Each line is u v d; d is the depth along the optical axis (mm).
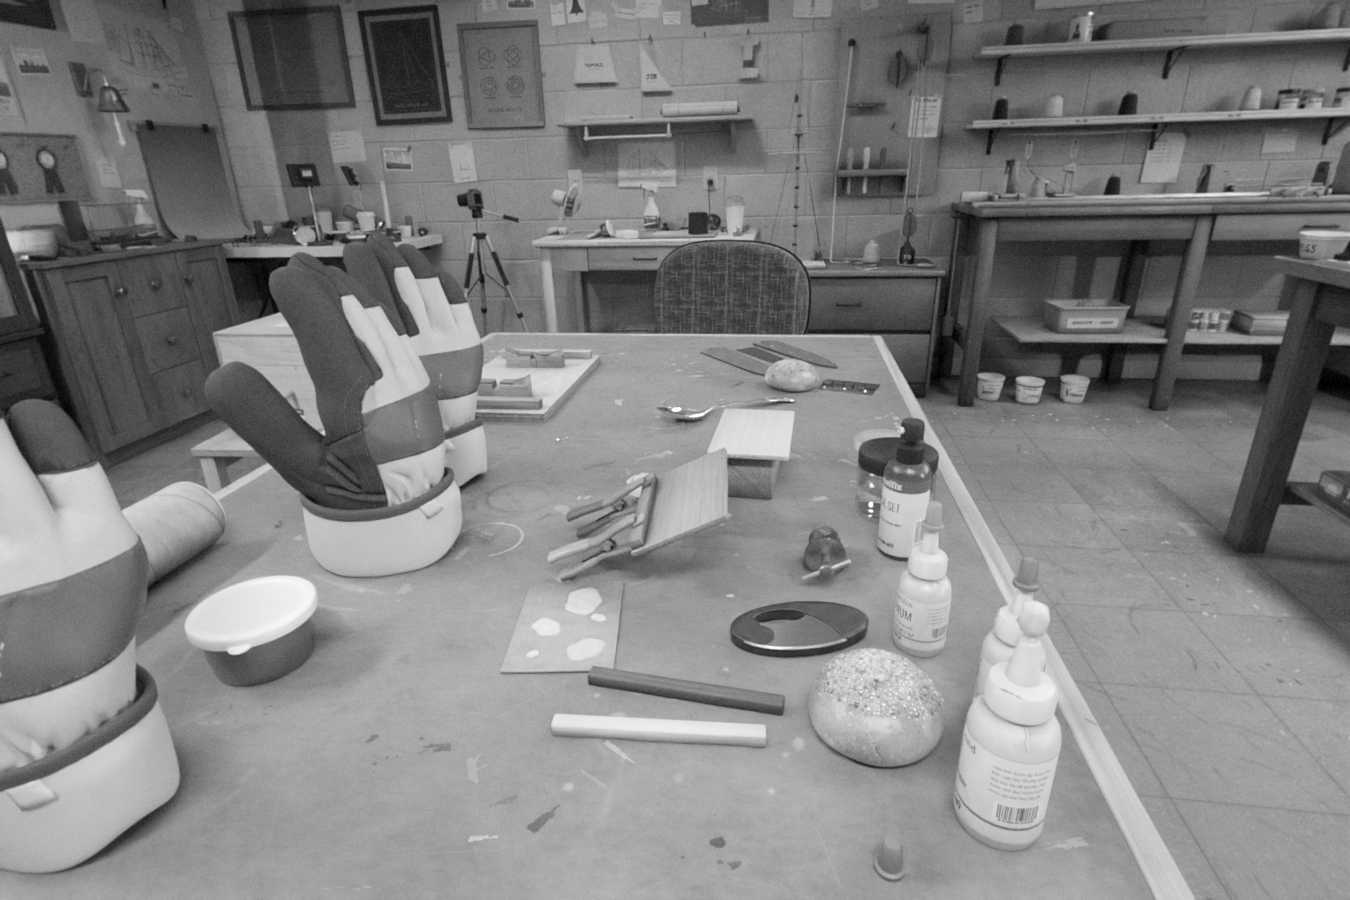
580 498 699
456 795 370
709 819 352
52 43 2993
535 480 742
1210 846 1176
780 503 677
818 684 405
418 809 362
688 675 452
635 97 3530
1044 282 3550
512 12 3477
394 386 542
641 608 522
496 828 350
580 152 3663
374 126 3775
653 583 553
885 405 940
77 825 323
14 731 307
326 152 3864
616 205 3731
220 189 3873
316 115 3800
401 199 3893
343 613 526
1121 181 3341
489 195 3813
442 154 3773
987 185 3433
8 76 2824
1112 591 1868
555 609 520
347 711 430
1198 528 2169
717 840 341
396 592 551
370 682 454
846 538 611
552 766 386
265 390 512
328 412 510
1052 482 2501
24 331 2517
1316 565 1959
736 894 316
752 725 399
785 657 465
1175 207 2841
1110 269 3483
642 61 3442
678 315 1800
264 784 380
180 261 3129
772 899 313
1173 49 3091
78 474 324
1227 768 1323
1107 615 1772
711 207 3662
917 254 3593
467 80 3608
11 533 305
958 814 345
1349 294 1679
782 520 645
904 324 3290
